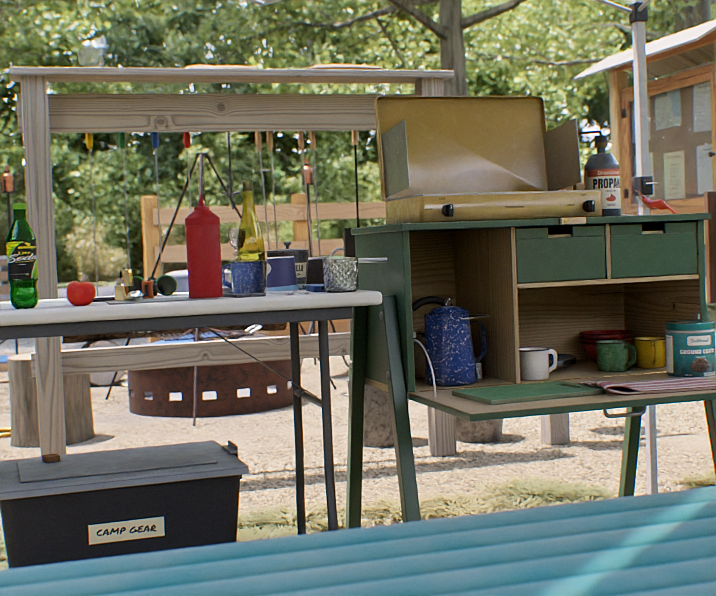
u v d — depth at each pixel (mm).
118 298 2593
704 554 1340
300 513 3056
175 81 4232
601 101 48461
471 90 45957
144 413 5910
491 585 1256
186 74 4091
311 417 5665
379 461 4419
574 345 3380
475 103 3262
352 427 3175
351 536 1474
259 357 4323
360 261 2977
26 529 2494
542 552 1370
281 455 4638
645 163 3544
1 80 43304
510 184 3275
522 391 2641
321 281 4436
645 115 3539
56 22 42175
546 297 3348
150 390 5867
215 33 19274
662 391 2605
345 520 3423
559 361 3057
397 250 2821
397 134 3017
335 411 5815
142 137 44049
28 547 2500
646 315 3302
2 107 41807
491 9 14249
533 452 4463
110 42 43370
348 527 3258
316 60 48146
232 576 1331
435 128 3220
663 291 3207
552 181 3261
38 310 2397
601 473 4032
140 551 2586
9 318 2375
